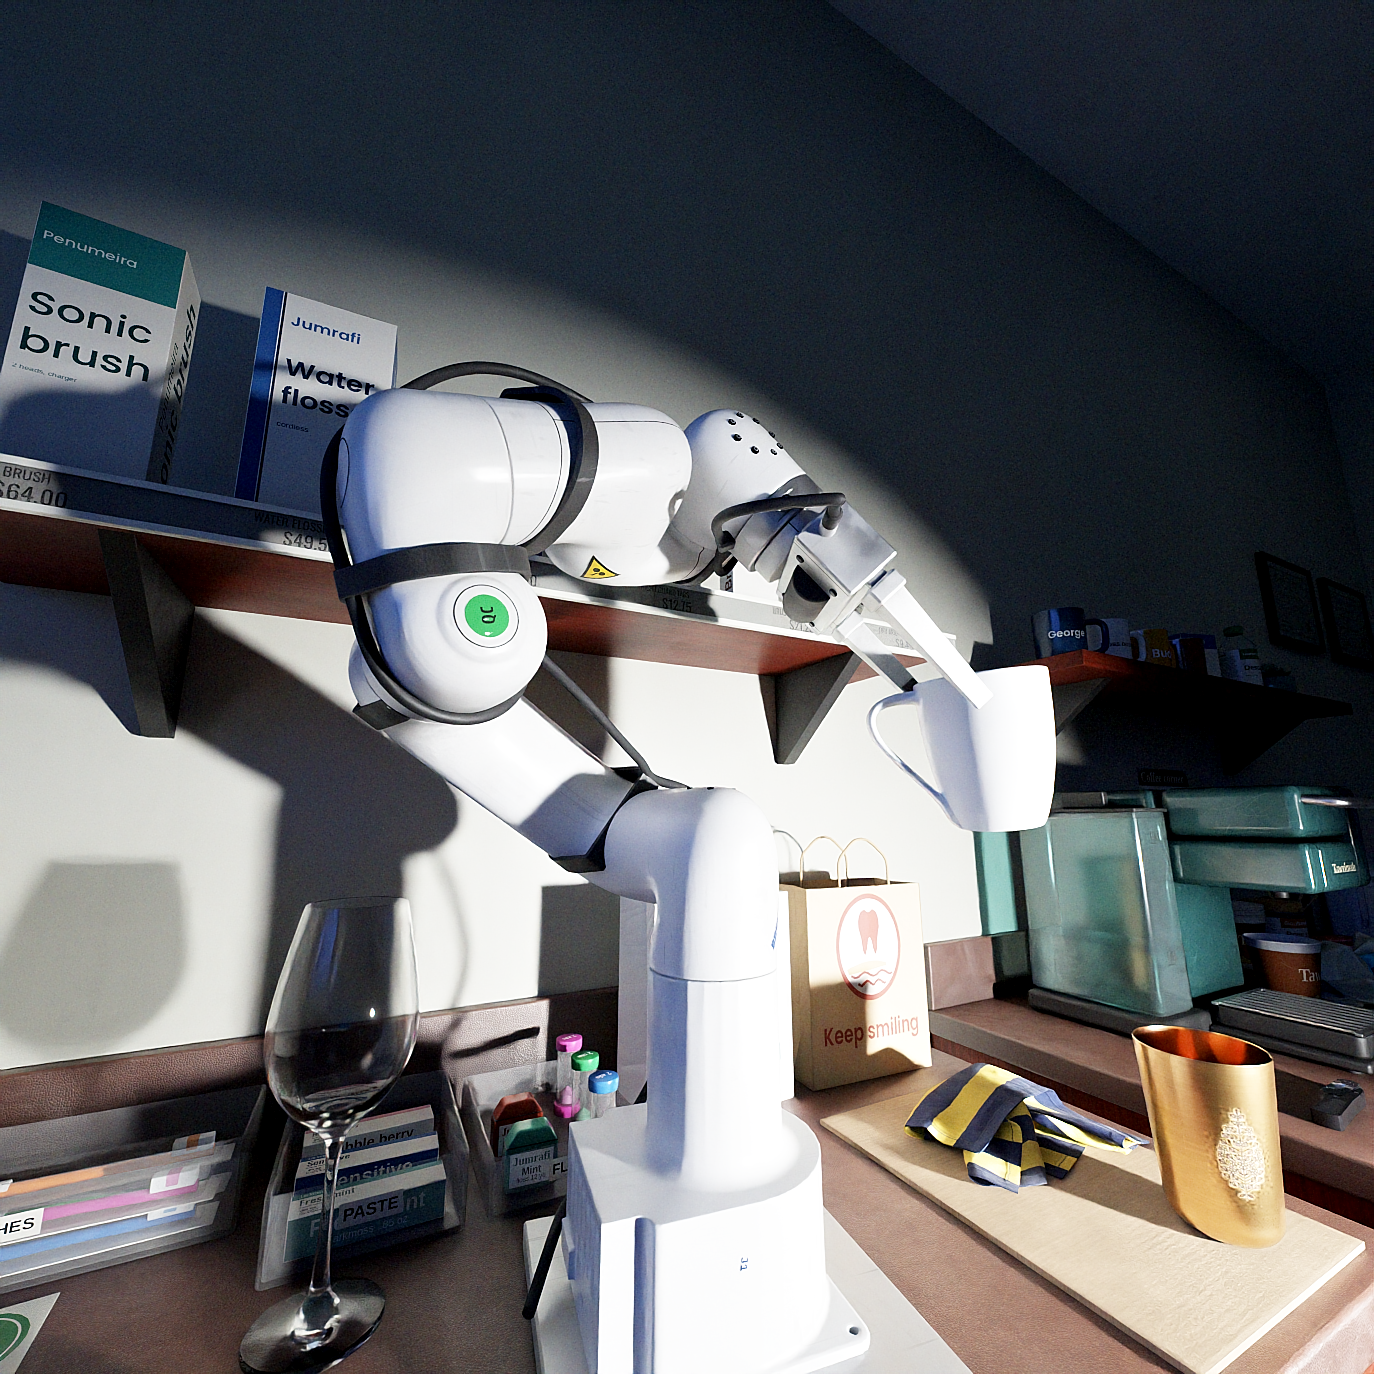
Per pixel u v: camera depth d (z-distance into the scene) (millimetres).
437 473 284
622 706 759
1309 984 877
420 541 278
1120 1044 754
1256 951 917
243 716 578
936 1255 394
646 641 693
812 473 979
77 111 598
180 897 535
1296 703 1215
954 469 1155
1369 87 1366
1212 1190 395
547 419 325
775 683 871
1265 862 735
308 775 594
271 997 552
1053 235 1498
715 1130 326
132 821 529
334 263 687
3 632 511
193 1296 362
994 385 1266
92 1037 495
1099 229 1625
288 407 504
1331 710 1294
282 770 585
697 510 441
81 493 390
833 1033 649
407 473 276
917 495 1091
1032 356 1356
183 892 536
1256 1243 385
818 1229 328
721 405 915
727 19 1070
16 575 498
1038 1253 390
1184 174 1550
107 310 459
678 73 991
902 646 714
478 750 402
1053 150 1493
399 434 277
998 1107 526
